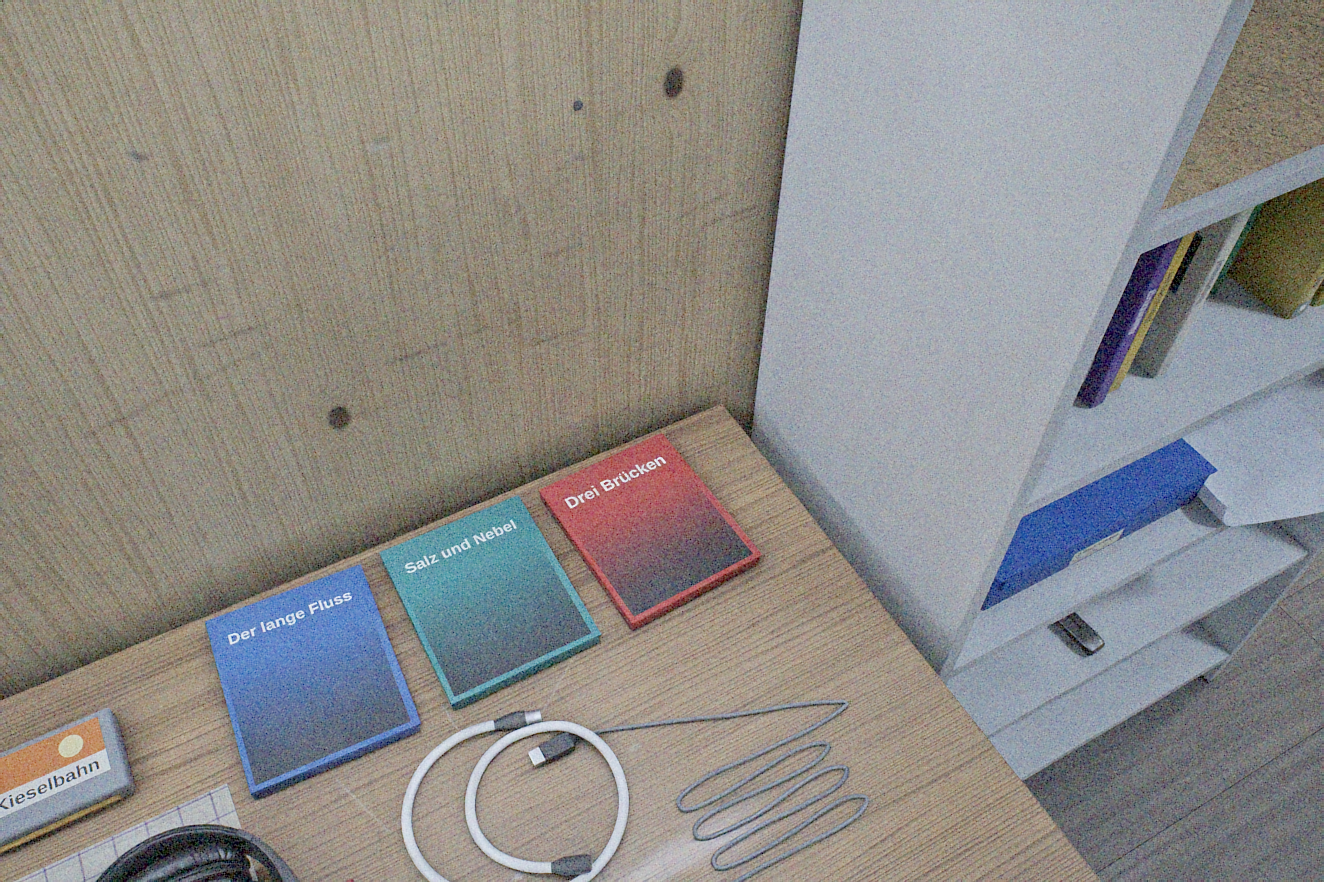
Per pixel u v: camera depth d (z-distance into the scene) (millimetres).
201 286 758
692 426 1113
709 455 1089
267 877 828
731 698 923
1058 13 619
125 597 931
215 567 959
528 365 976
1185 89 565
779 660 946
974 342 799
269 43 665
